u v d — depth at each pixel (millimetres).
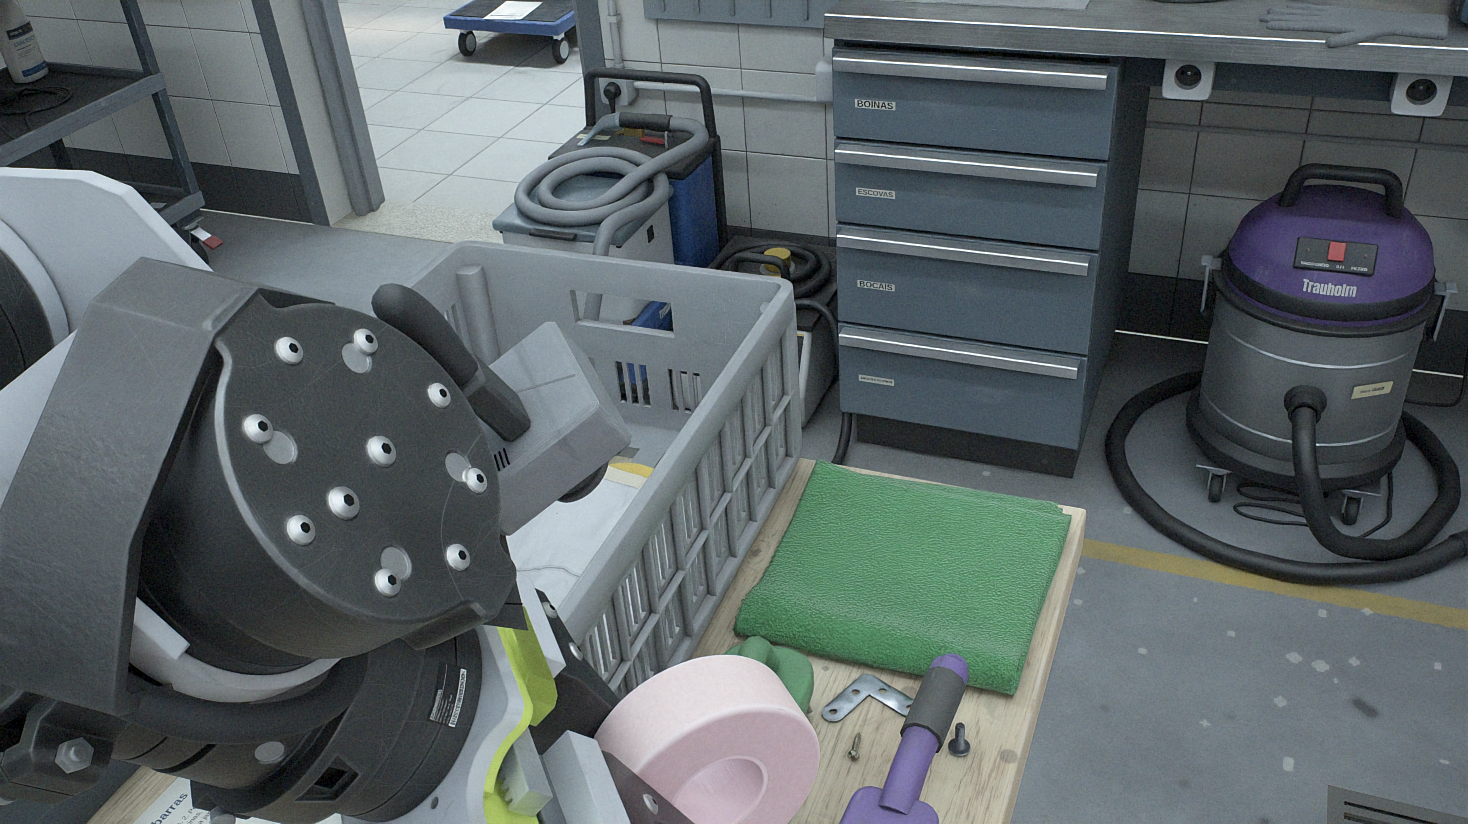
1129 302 2860
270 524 205
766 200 3065
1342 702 1968
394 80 4658
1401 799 1815
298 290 3328
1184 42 1878
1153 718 1965
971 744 801
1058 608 898
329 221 3639
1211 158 2619
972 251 2179
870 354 2409
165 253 253
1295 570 2173
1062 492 2436
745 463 922
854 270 2321
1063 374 2243
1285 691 1993
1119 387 2718
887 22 2027
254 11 3318
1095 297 2193
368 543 220
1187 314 2825
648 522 757
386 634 223
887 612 885
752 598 896
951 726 814
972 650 833
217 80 3503
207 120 3599
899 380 2417
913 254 2223
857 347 2411
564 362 280
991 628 865
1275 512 2349
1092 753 1916
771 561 945
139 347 210
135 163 3802
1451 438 2500
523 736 316
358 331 238
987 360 2285
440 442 244
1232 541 2290
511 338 1091
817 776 788
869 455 2573
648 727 365
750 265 2782
